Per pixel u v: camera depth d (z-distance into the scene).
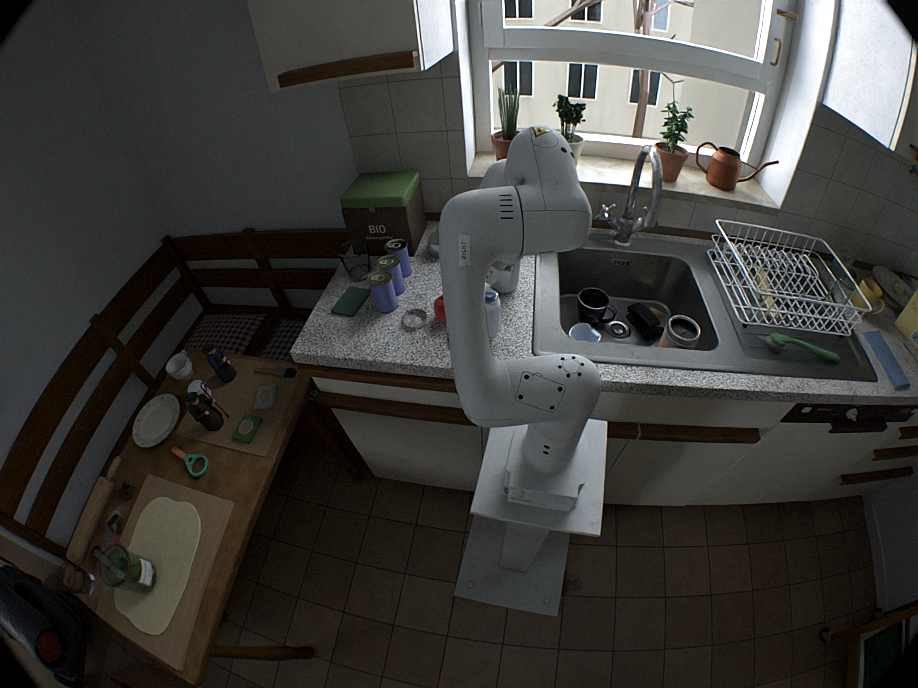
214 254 1.434
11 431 0.726
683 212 1.017
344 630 1.152
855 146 0.675
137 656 0.968
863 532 1.055
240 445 0.881
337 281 1.024
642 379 0.735
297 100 0.956
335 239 1.290
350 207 0.974
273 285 1.516
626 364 0.761
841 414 0.712
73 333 1.010
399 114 0.960
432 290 0.964
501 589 1.226
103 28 0.708
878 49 0.357
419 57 0.579
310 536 1.404
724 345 0.769
